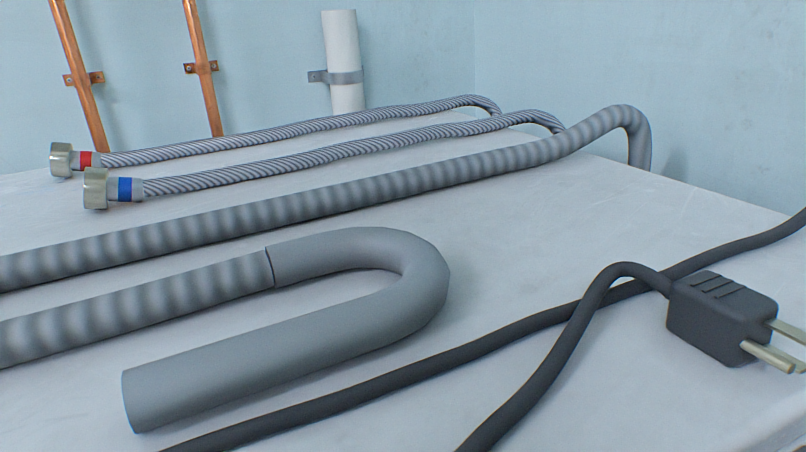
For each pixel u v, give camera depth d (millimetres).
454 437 187
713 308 208
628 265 255
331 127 630
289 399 211
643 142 496
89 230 395
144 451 192
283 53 745
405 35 814
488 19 821
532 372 216
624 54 598
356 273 304
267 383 209
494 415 186
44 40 623
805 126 445
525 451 180
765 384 201
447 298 272
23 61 622
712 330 211
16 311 292
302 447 188
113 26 648
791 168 463
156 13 663
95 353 250
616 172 429
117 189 427
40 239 385
